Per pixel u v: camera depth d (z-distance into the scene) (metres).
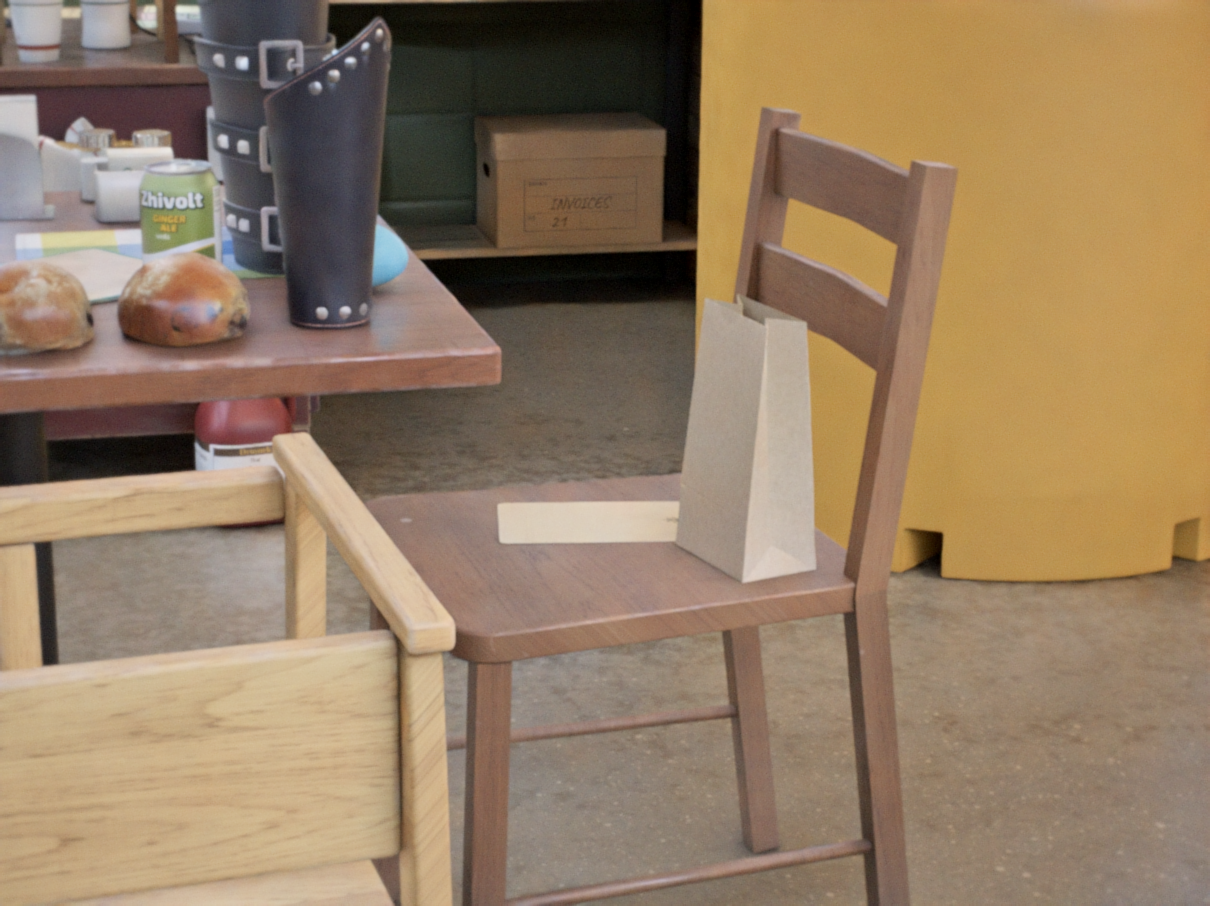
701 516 2.201
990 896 2.512
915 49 3.297
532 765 2.828
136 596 3.385
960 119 3.302
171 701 1.284
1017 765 2.844
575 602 2.090
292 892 1.401
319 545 1.610
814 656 3.186
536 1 5.248
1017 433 3.419
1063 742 2.913
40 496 1.569
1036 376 3.393
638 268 5.532
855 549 2.148
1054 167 3.304
